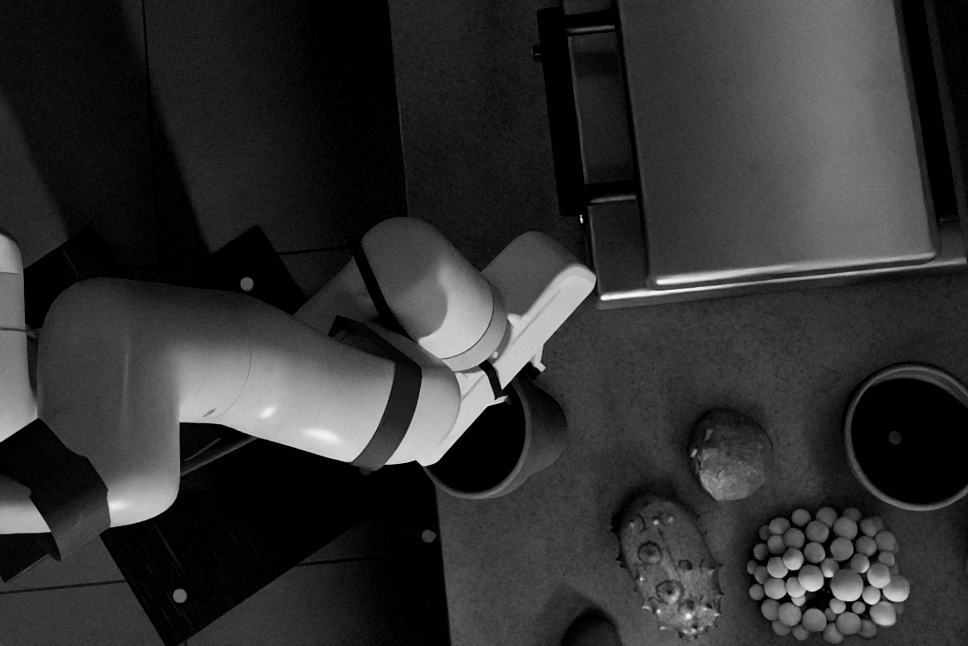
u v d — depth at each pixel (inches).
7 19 109.97
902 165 61.81
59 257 69.43
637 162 62.60
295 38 108.43
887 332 67.37
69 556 102.87
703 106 62.74
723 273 61.52
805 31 63.05
